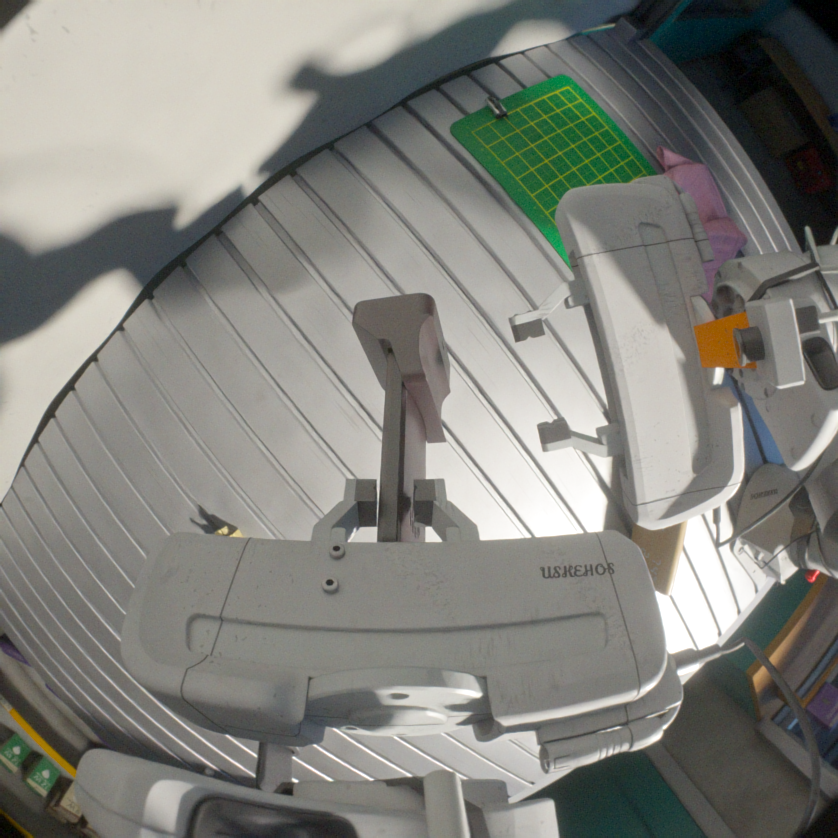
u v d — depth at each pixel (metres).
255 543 0.148
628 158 0.406
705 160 0.418
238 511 0.408
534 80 0.388
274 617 0.122
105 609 0.402
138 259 0.326
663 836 0.494
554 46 0.384
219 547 0.144
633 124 0.405
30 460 0.375
